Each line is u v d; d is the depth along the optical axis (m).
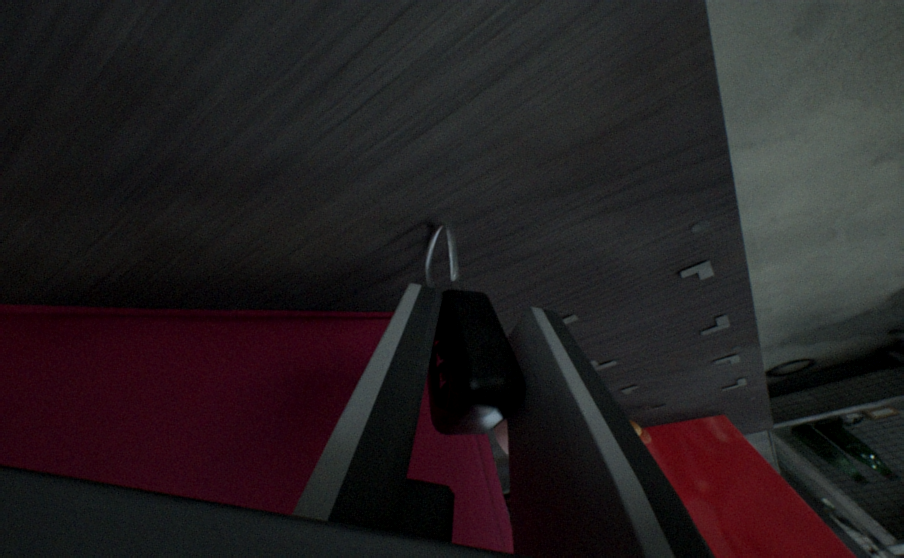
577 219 0.153
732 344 0.273
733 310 0.231
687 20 0.098
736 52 0.621
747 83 0.667
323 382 0.132
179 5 0.084
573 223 0.154
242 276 0.157
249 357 0.139
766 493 0.362
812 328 1.554
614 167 0.134
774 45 0.619
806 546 0.325
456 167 0.126
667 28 0.099
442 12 0.091
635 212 0.153
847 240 1.083
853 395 1.846
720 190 0.149
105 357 0.132
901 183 0.918
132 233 0.133
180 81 0.096
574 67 0.105
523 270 0.175
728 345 0.274
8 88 0.093
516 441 0.061
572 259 0.173
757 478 0.374
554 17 0.094
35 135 0.103
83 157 0.109
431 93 0.106
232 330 0.153
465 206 0.140
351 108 0.107
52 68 0.091
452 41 0.096
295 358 0.141
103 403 0.114
